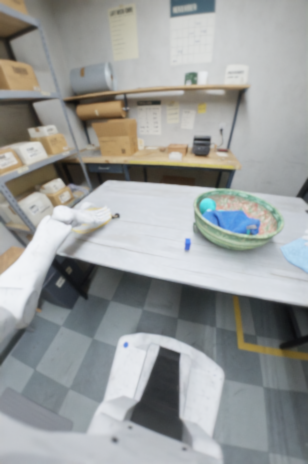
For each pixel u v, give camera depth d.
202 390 0.542
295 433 0.571
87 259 0.637
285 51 1.025
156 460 0.085
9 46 0.924
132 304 1.193
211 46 1.147
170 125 1.686
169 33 1.152
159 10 1.052
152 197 1.060
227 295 1.217
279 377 0.777
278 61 1.085
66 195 1.396
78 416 0.689
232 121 1.502
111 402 0.205
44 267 0.370
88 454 0.060
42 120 1.379
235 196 0.772
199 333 1.011
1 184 0.844
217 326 1.039
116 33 1.221
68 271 1.084
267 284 0.513
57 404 0.724
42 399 0.736
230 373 0.824
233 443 0.584
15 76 0.791
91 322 1.089
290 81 1.149
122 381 0.575
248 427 0.625
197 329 1.032
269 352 0.885
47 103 1.386
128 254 0.653
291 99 1.234
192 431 0.193
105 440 0.089
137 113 1.682
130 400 0.274
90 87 1.390
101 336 1.015
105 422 0.160
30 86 0.894
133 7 1.066
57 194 1.298
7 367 0.844
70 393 0.768
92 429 0.159
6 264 1.031
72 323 1.083
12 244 1.300
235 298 1.191
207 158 1.344
